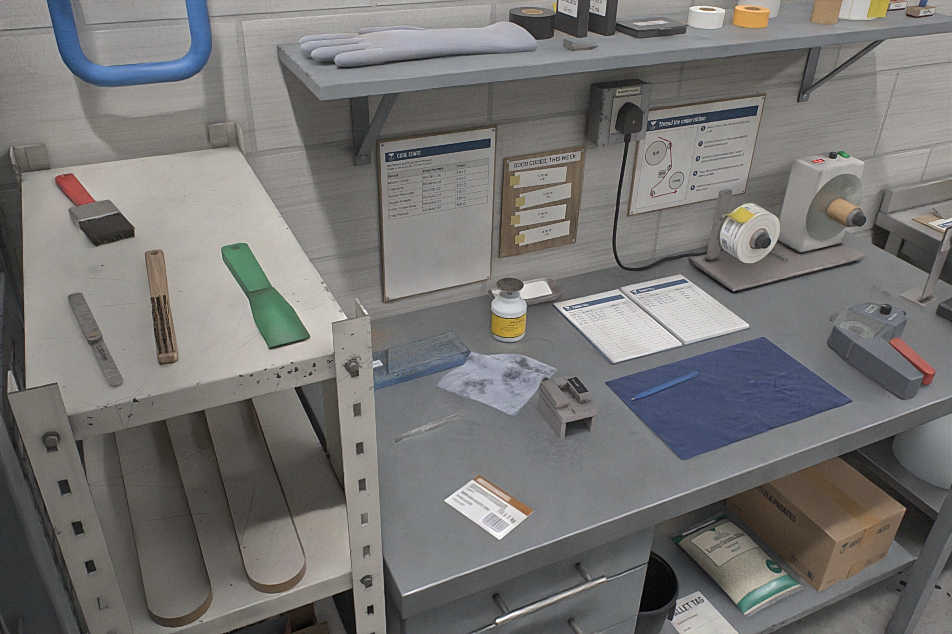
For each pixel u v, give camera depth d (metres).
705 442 1.221
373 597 0.954
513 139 1.435
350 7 1.200
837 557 1.741
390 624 1.111
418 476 1.143
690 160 1.638
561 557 1.074
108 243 0.940
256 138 1.233
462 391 1.311
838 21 1.431
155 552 0.938
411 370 1.325
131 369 0.733
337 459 1.052
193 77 1.151
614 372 1.371
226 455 1.081
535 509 1.096
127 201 1.039
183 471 1.053
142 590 0.893
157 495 1.016
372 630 0.983
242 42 1.157
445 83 1.085
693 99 1.570
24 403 0.651
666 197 1.658
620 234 1.658
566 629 1.225
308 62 1.103
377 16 1.224
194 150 1.201
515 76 1.126
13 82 1.057
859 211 1.643
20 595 0.505
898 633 1.923
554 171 1.502
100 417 0.692
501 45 1.169
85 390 0.706
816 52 1.646
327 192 1.328
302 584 0.905
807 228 1.694
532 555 1.044
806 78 1.669
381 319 1.491
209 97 1.174
